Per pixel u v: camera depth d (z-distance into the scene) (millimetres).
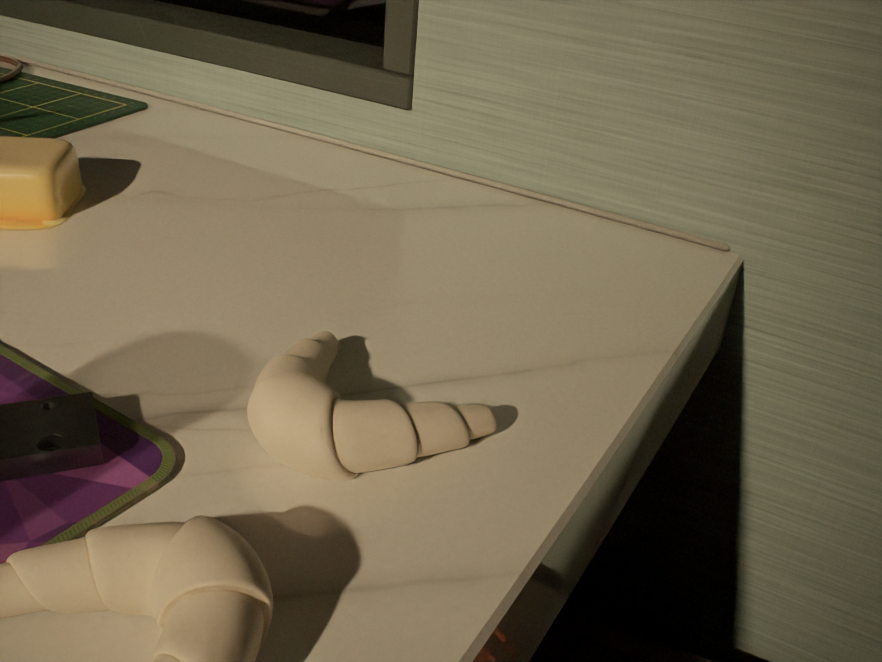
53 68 814
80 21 775
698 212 585
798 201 552
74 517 323
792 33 515
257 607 270
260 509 339
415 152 671
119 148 657
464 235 572
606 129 593
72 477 341
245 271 505
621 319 492
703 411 642
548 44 588
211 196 593
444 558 325
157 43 743
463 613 303
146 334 439
